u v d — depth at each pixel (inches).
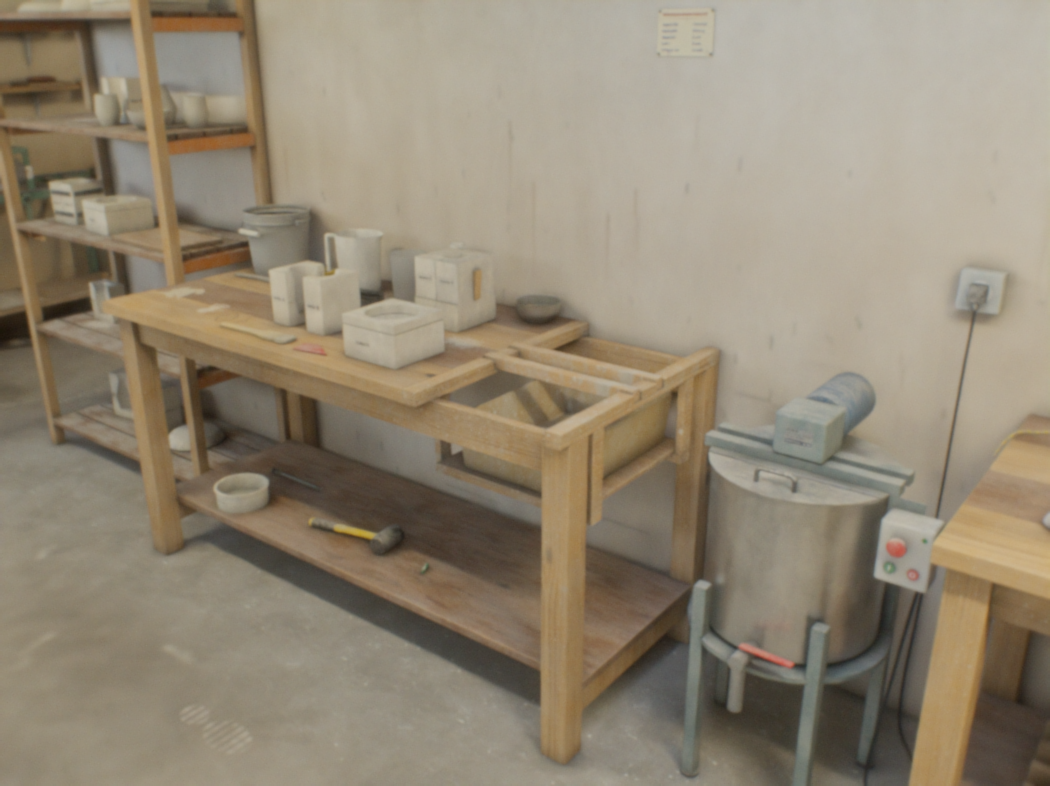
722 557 79.70
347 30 115.46
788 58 84.73
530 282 109.39
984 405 82.97
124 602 114.75
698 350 98.61
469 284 101.95
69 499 139.79
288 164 128.71
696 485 99.93
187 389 128.75
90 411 159.01
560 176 102.83
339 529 113.67
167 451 121.49
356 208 123.19
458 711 96.41
